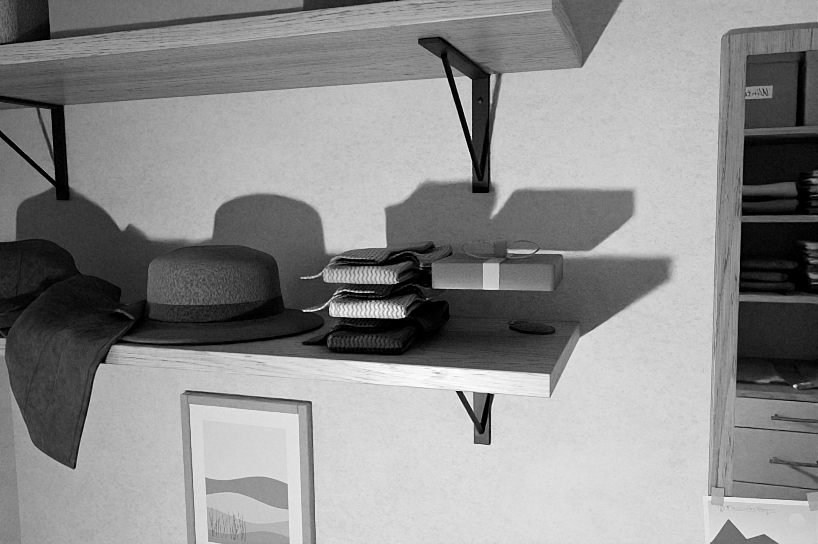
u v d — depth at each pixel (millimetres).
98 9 842
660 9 905
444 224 1026
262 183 1117
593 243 960
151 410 1232
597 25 931
